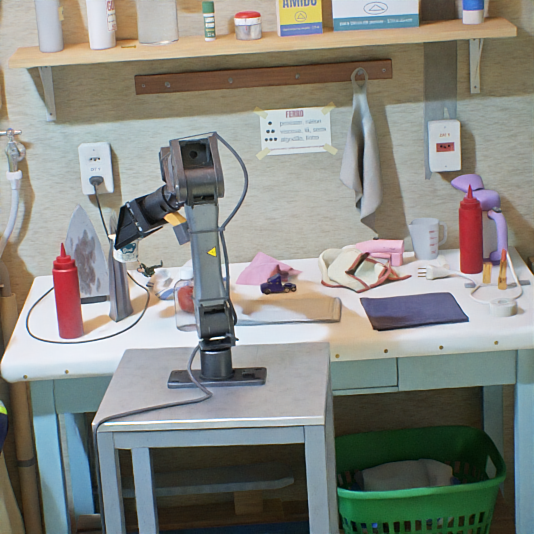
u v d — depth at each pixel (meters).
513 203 3.854
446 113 3.786
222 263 3.876
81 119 3.760
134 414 2.844
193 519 3.851
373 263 3.599
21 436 3.925
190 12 3.694
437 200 3.846
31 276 3.872
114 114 3.759
